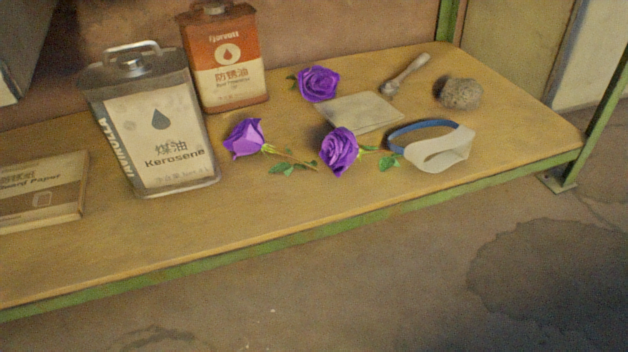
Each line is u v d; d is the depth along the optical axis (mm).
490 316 789
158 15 1000
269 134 969
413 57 1242
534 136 942
